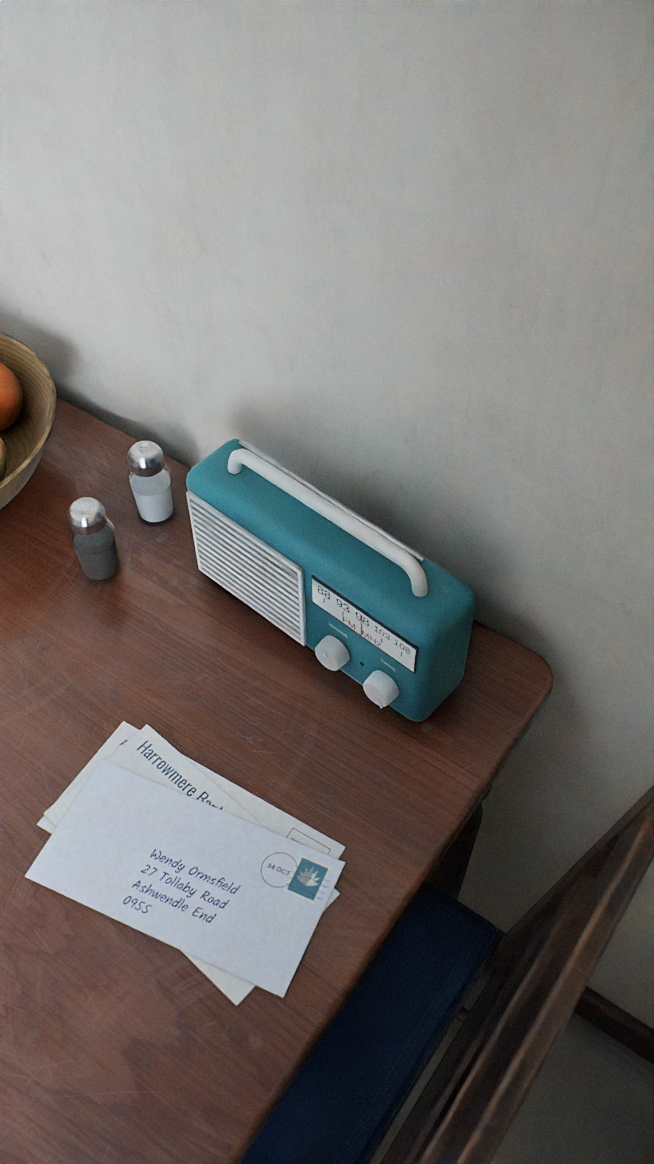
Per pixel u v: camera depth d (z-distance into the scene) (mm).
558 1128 1355
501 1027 740
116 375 1073
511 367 744
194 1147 673
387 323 789
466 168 656
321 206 750
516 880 1307
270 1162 924
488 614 962
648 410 697
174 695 889
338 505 830
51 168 908
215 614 944
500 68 598
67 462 1066
